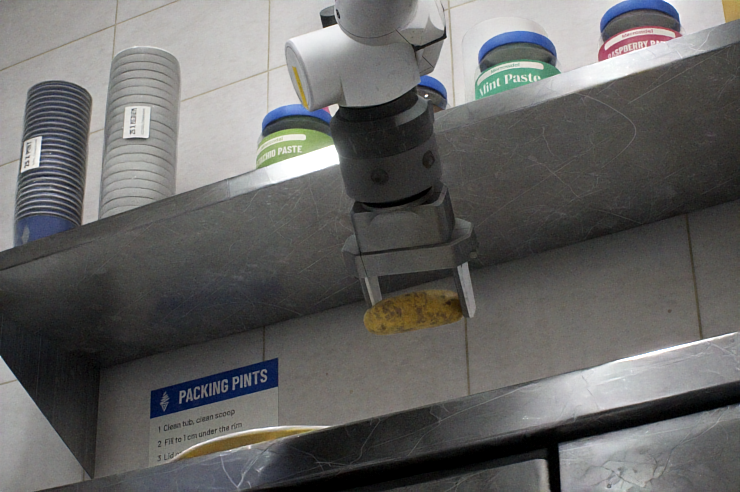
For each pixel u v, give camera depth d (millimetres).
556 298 1929
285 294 2053
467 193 1831
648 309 1858
